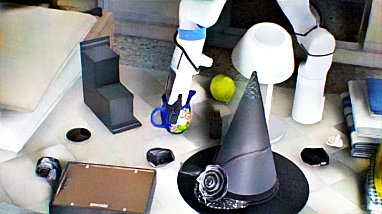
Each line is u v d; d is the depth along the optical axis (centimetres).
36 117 202.1
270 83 196.4
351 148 206.5
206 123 217.4
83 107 222.5
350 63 387.2
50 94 211.7
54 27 217.4
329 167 199.3
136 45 395.9
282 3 195.5
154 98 229.9
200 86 238.8
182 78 176.2
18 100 186.0
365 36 381.0
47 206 177.7
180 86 177.2
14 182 185.9
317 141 211.3
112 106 205.8
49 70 199.2
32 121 199.7
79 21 228.6
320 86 213.2
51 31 214.9
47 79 196.9
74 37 220.7
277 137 209.2
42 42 208.0
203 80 242.9
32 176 188.6
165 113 205.9
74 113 218.9
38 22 218.4
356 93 217.1
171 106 181.9
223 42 396.8
